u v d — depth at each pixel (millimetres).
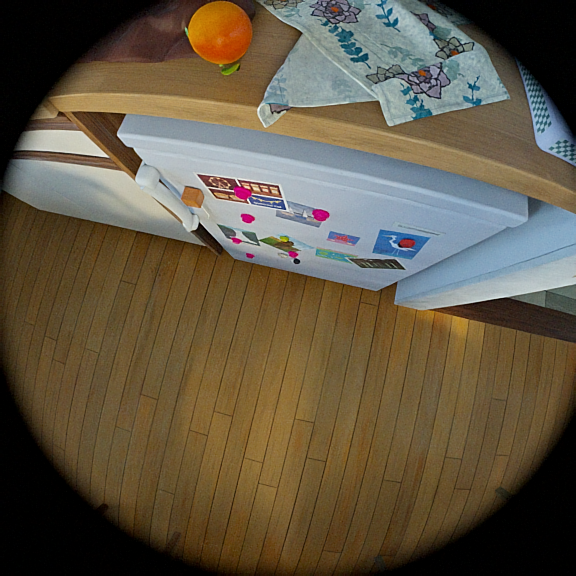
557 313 1137
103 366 1113
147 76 303
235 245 867
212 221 677
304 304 1161
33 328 1144
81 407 1078
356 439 1056
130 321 1151
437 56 299
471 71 287
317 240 632
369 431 1061
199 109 308
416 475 1022
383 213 429
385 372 1105
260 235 698
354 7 317
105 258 1206
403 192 351
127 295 1173
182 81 300
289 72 287
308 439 1057
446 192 336
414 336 1132
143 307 1162
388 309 1154
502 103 293
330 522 990
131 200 728
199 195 498
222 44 237
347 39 304
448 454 1036
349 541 971
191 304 1164
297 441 1056
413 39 303
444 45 297
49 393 1086
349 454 1044
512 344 1119
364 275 858
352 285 1062
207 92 295
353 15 314
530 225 455
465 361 1109
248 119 310
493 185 339
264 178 409
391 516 990
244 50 258
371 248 601
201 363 1117
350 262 748
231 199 514
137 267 1197
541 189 289
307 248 713
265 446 1053
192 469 1034
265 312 1155
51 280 1188
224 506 1004
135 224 1003
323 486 1020
